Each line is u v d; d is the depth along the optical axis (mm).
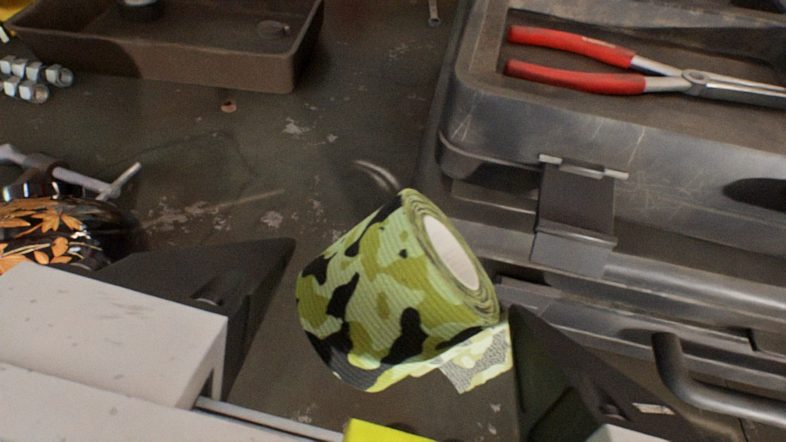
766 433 296
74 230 246
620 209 244
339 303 128
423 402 296
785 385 298
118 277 88
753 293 236
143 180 418
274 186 423
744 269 243
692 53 317
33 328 70
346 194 422
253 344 316
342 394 296
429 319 120
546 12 339
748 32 310
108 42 486
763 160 197
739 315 250
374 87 550
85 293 79
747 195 214
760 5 347
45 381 63
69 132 458
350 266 129
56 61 520
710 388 257
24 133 452
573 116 208
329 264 137
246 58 483
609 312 270
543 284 269
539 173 240
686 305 254
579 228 208
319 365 308
